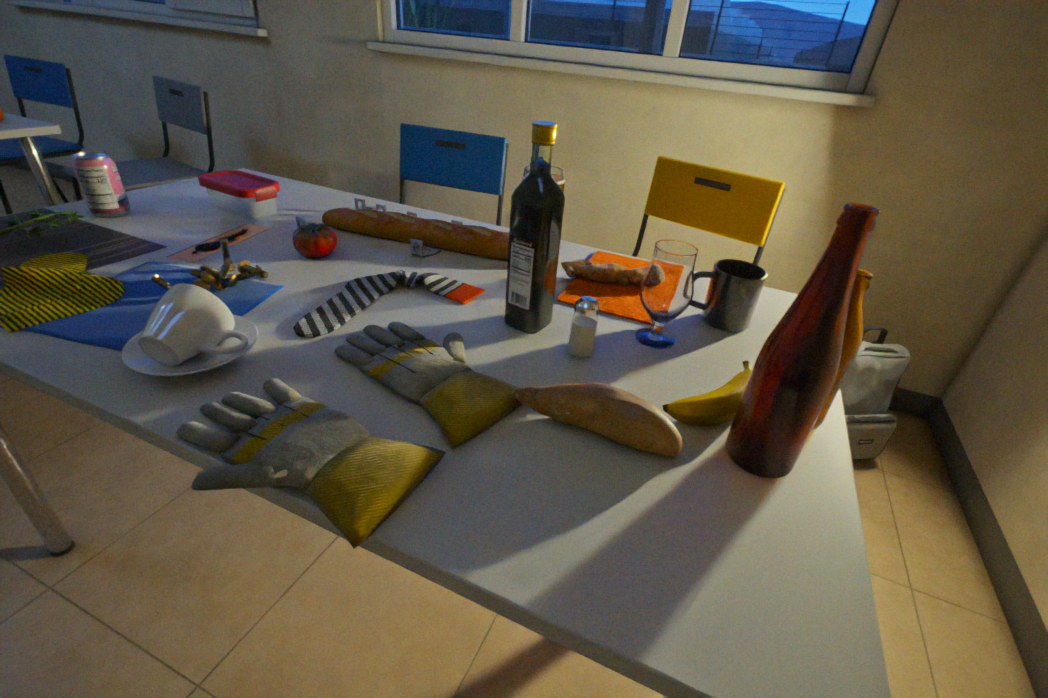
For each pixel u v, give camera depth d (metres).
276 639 1.053
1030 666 1.117
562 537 0.458
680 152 1.820
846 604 0.424
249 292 0.800
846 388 1.546
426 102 2.130
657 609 0.407
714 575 0.437
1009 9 1.347
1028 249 1.553
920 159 1.557
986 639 1.180
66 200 2.848
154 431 0.531
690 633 0.392
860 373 1.524
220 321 0.627
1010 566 1.262
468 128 2.106
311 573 1.182
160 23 2.456
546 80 1.895
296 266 0.898
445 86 2.064
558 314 0.822
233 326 0.655
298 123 2.448
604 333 0.781
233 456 0.496
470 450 0.543
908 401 1.888
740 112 1.690
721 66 1.675
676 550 0.456
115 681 0.969
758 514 0.499
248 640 1.047
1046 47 1.351
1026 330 1.474
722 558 0.452
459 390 0.598
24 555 1.169
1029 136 1.440
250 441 0.507
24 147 1.643
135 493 1.334
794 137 1.661
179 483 1.372
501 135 2.062
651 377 0.689
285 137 2.520
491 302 0.839
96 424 1.536
